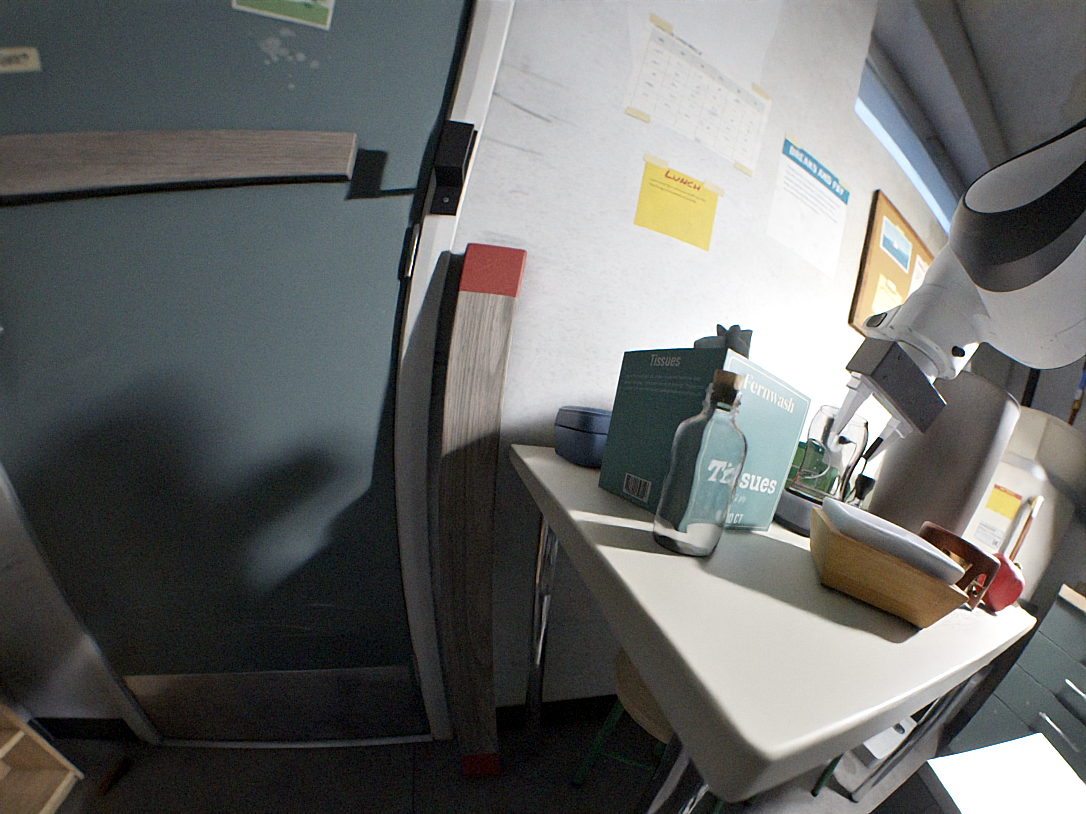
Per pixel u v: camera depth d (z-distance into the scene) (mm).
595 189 303
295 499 440
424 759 792
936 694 146
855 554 172
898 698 111
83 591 259
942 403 234
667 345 512
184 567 383
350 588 568
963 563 257
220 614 465
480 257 314
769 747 81
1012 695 791
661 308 467
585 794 817
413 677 734
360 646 641
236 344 254
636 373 237
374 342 361
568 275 394
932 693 137
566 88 166
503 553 649
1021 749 261
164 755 479
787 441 243
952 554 264
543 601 625
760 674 107
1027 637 962
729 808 842
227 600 460
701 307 480
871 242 410
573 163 263
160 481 288
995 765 235
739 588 165
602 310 446
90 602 276
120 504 255
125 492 253
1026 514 703
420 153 190
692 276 439
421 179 220
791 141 256
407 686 740
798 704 98
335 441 422
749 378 190
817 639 136
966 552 242
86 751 333
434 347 393
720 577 172
